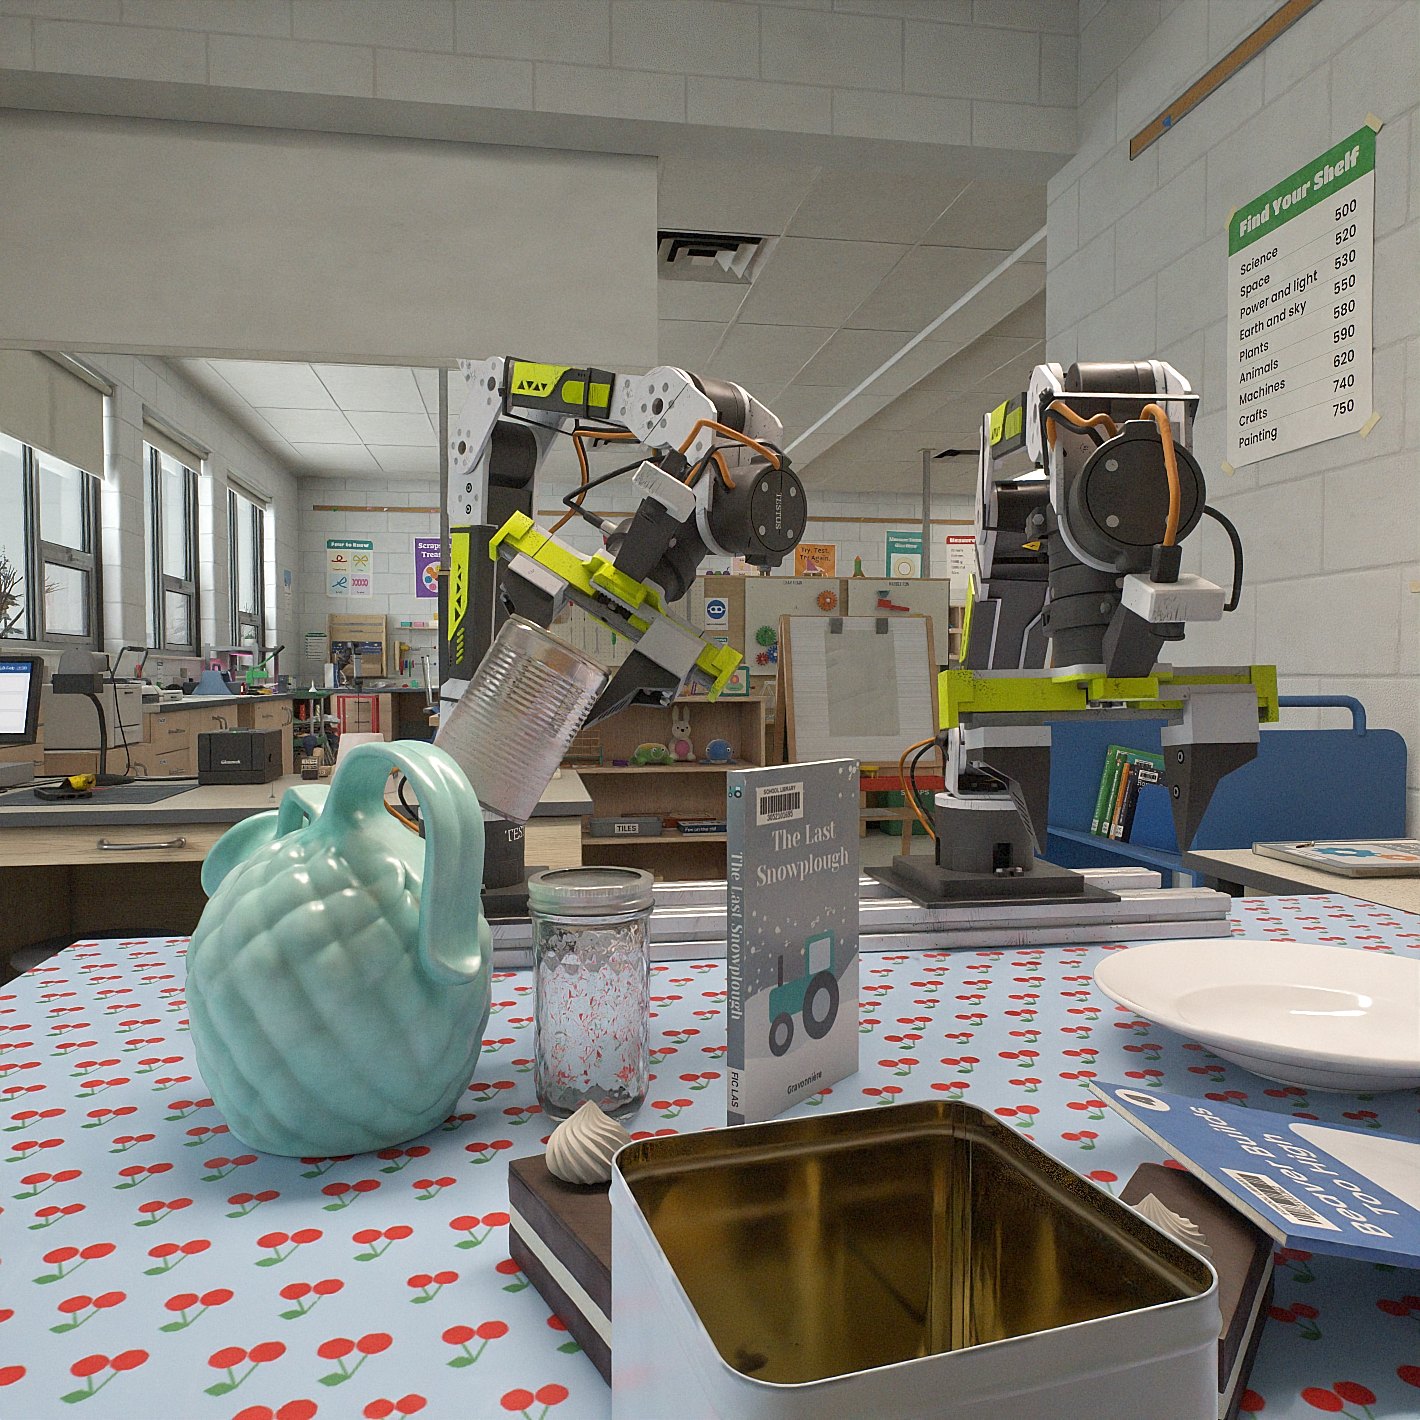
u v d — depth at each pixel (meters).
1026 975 0.923
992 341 6.445
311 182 3.013
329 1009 0.551
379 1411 0.378
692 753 4.679
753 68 2.992
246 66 2.785
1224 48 2.492
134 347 2.951
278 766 2.546
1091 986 0.890
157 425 6.785
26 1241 0.491
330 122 2.962
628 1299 0.317
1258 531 2.383
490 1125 0.617
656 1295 0.284
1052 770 2.598
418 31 2.849
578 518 11.266
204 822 1.978
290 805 0.646
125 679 5.185
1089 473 0.557
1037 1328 0.351
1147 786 2.491
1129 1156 0.577
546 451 0.973
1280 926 1.101
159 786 2.353
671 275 5.399
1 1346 0.415
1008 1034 0.772
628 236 3.156
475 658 0.950
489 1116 0.630
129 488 6.200
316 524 10.857
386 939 0.564
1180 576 0.555
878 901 1.025
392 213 3.050
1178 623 0.545
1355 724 1.932
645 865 4.662
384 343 3.058
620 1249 0.326
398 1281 0.459
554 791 2.263
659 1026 0.790
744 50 2.986
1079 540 0.589
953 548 11.919
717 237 5.410
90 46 2.726
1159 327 2.747
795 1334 0.373
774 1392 0.231
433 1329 0.425
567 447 9.444
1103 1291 0.320
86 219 2.926
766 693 6.991
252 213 2.992
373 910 0.569
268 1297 0.447
